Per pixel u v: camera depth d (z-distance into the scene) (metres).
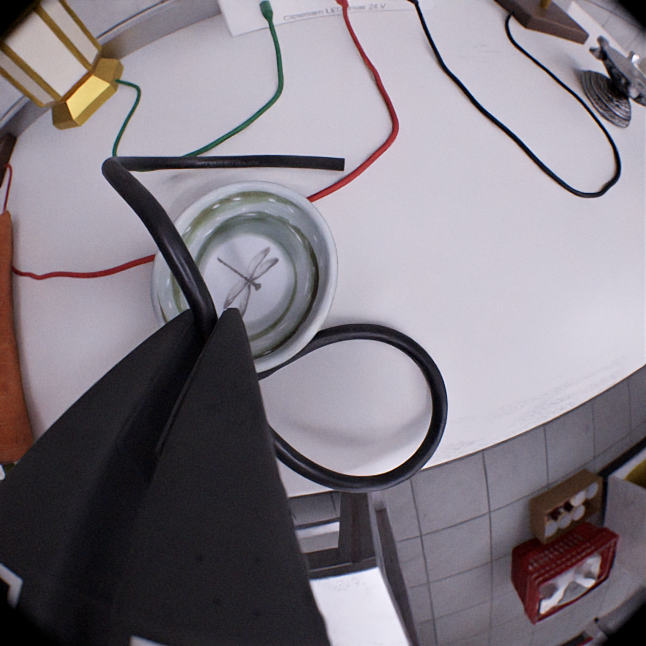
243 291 0.146
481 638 0.797
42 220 0.177
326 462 0.141
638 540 0.502
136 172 0.172
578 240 0.145
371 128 0.162
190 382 0.065
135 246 0.164
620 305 0.137
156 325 0.156
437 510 0.941
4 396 0.127
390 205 0.155
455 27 0.174
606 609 0.683
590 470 0.891
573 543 0.699
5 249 0.159
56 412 0.155
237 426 0.052
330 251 0.129
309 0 0.161
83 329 0.160
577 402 0.134
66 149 0.186
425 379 0.143
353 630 0.189
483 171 0.154
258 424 0.053
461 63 0.167
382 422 0.142
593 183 0.148
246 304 0.145
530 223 0.148
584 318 0.139
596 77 0.141
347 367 0.146
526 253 0.146
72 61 0.131
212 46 0.186
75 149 0.184
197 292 0.083
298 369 0.148
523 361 0.140
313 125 0.165
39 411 0.157
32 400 0.158
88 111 0.183
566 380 0.136
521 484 0.923
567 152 0.152
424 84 0.165
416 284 0.149
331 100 0.167
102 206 0.171
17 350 0.158
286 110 0.168
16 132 0.199
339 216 0.156
